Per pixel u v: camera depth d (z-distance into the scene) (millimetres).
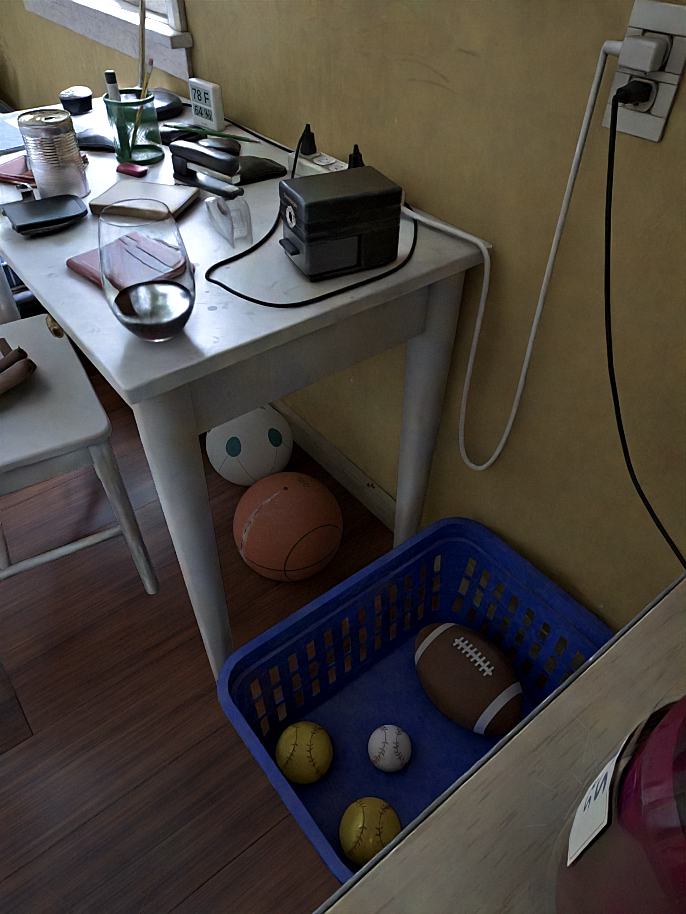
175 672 1216
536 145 778
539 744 227
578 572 1045
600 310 804
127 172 1043
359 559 1415
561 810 212
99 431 1031
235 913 941
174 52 1337
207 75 1299
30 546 1432
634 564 940
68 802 1049
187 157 986
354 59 957
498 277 914
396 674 1215
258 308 745
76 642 1260
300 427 1639
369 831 934
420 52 856
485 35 770
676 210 679
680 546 861
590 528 981
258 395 807
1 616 1301
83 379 1131
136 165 1047
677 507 838
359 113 997
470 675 1061
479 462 1129
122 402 1808
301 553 1233
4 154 1109
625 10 637
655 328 756
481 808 212
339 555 1422
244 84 1210
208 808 1044
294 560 1237
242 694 975
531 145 783
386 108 948
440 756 1105
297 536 1223
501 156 824
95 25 1583
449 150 887
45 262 823
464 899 193
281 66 1100
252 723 1024
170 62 1367
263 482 1286
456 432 1145
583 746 227
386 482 1424
